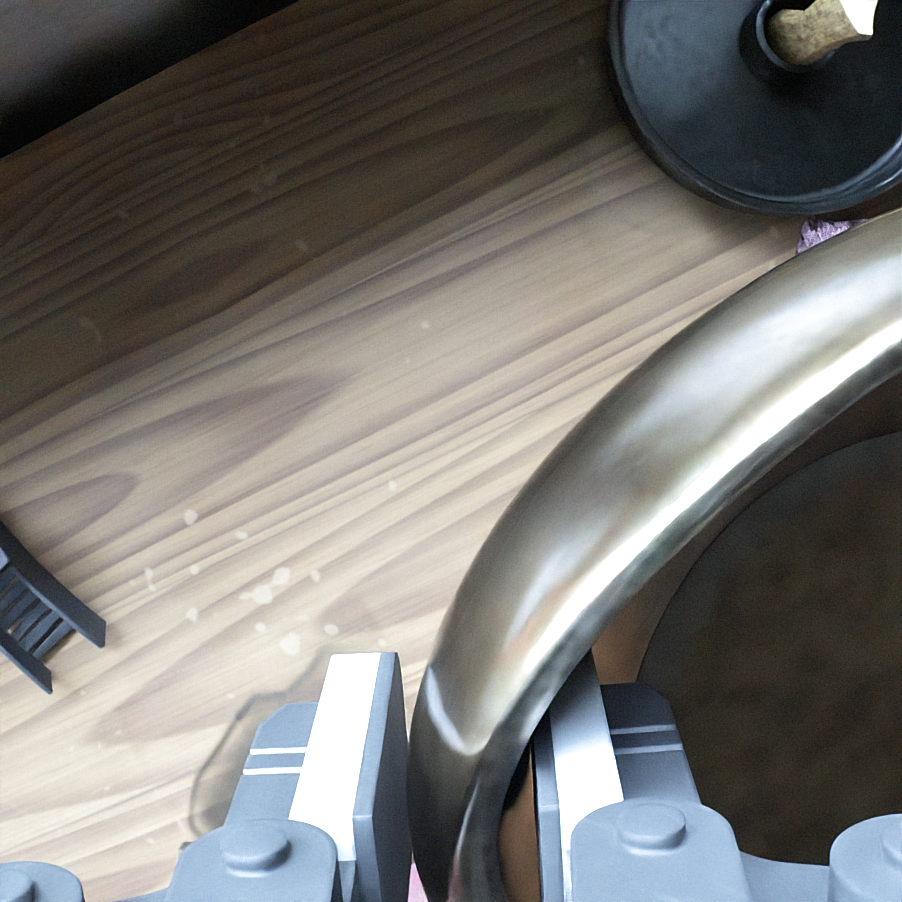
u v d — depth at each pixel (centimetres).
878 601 15.9
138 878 49.6
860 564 15.7
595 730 11.3
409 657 48.1
